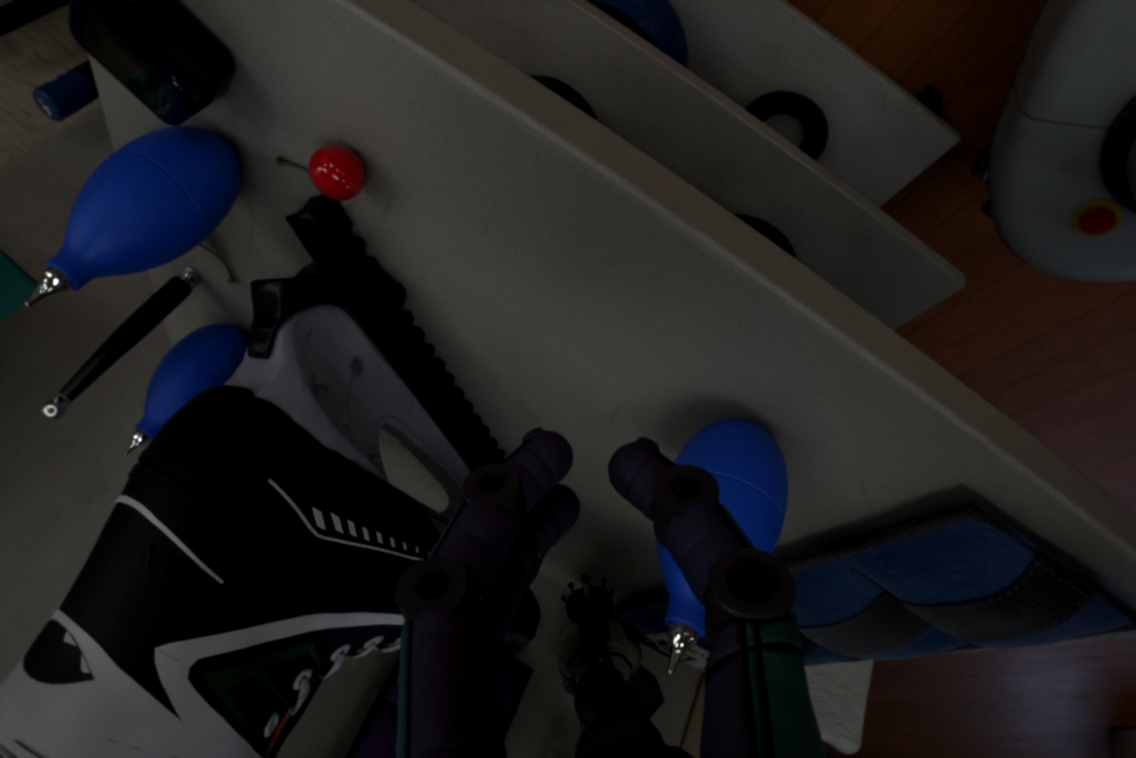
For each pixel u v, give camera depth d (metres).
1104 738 2.013
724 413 0.297
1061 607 0.257
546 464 0.115
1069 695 1.892
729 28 0.780
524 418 0.382
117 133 0.340
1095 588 0.254
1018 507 0.257
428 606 0.090
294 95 0.259
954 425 0.240
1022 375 1.107
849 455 0.280
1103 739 2.022
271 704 0.251
